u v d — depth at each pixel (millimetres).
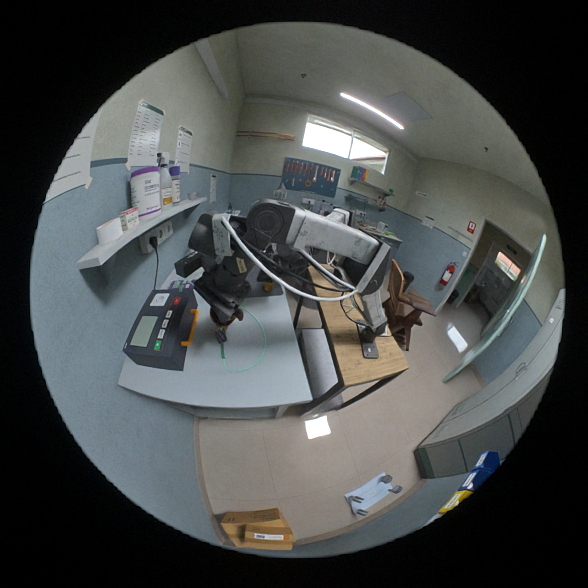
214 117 617
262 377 393
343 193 2394
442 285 2046
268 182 2070
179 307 417
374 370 469
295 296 1967
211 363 388
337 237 250
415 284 2700
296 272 1856
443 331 1889
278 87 828
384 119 1149
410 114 707
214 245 204
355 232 254
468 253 1448
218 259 867
